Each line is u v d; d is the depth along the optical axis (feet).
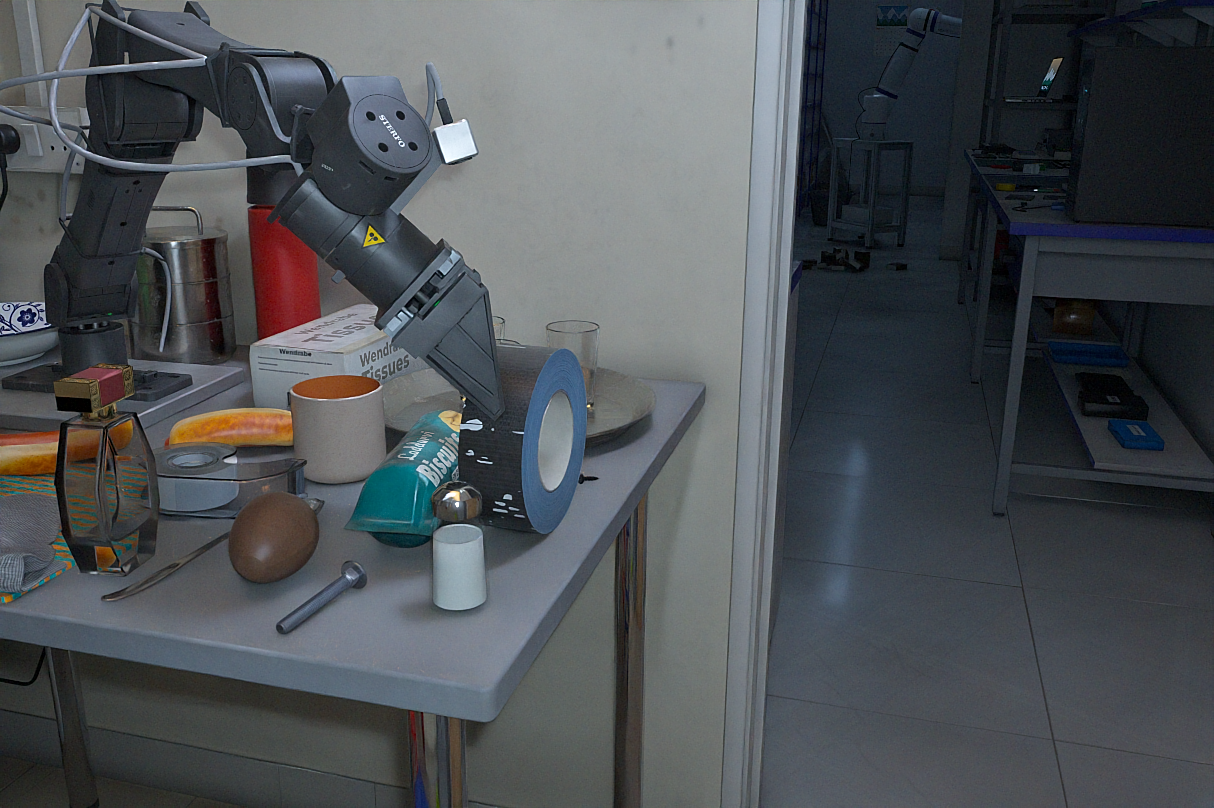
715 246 4.016
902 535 8.753
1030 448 10.847
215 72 2.558
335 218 2.411
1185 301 8.417
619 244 4.115
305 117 2.493
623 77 3.937
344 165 2.247
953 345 15.028
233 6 4.278
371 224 2.435
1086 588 7.867
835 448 10.799
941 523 8.997
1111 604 7.631
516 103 4.073
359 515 2.599
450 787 2.401
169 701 5.402
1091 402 10.127
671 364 4.190
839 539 8.666
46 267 3.622
